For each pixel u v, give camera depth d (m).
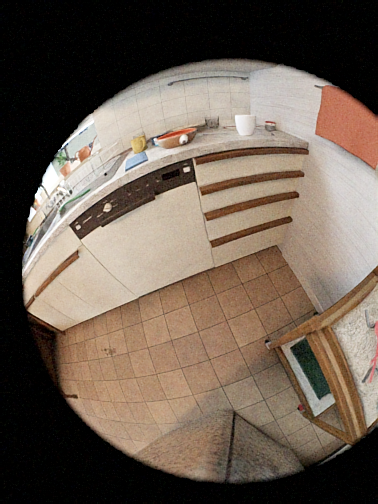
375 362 0.270
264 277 1.202
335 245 0.708
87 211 0.406
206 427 0.460
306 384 0.622
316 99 0.281
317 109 0.328
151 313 1.083
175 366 0.895
